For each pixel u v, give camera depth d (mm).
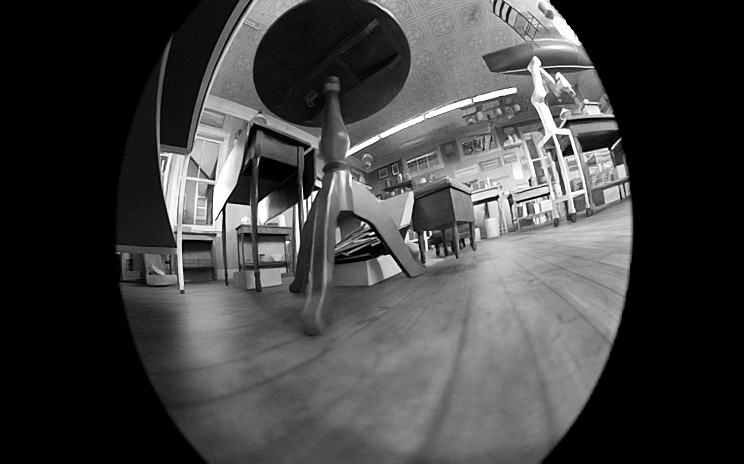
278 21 314
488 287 288
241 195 1204
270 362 148
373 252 880
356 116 873
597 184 695
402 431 67
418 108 4340
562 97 2661
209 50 278
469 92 3667
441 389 94
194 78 329
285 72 516
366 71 609
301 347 190
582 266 153
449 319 210
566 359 52
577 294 105
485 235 4576
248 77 2323
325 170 537
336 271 720
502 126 4613
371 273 642
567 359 51
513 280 271
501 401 61
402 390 104
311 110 761
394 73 633
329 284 308
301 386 114
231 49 1586
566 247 310
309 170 1132
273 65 465
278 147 929
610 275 69
